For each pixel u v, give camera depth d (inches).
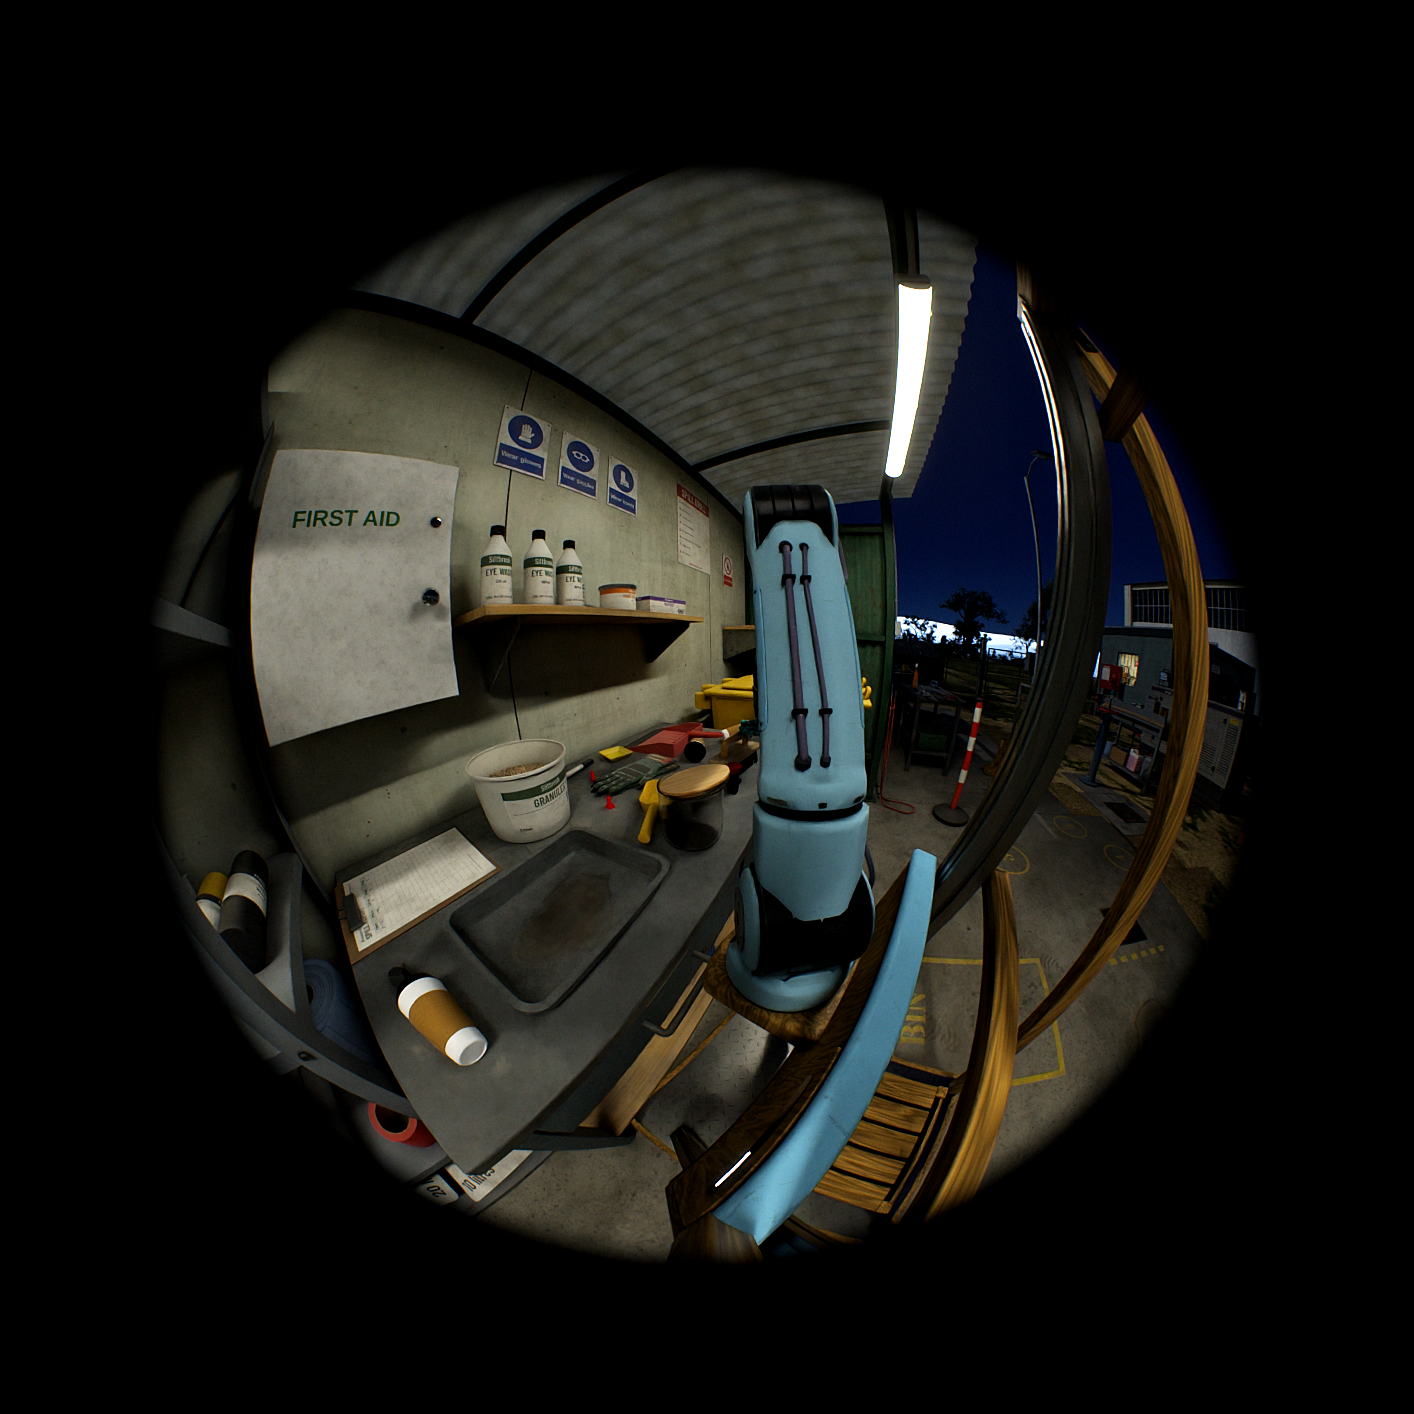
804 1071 4.99
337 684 9.46
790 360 21.32
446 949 9.26
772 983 8.09
